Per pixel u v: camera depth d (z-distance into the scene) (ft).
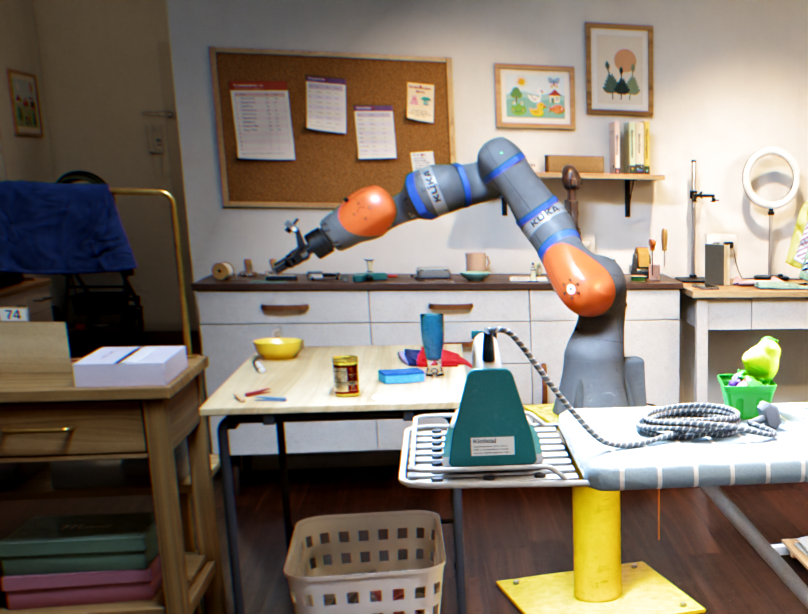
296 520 14.105
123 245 9.552
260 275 15.440
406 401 8.958
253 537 13.421
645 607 11.385
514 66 15.881
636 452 4.850
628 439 5.086
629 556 13.038
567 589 11.833
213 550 10.301
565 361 10.990
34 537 8.995
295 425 14.916
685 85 16.581
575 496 11.309
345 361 9.030
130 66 28.365
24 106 26.461
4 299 20.400
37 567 8.942
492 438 4.603
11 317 8.939
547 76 16.043
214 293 14.296
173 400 9.049
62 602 9.025
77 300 27.360
